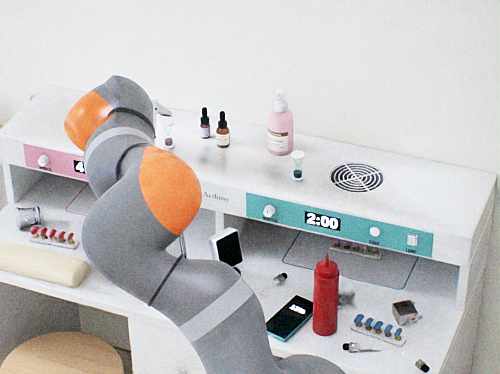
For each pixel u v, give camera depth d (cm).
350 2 271.1
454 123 277.3
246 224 302.2
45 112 306.2
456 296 271.3
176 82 302.3
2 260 287.0
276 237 297.5
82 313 362.0
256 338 196.4
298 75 287.1
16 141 296.7
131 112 223.3
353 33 275.1
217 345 196.3
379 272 285.3
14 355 306.0
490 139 275.7
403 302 271.3
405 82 276.7
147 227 196.0
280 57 286.4
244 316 196.9
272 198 274.5
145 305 276.9
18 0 307.8
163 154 202.4
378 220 266.5
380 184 283.6
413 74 274.7
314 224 273.6
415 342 264.4
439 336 265.8
